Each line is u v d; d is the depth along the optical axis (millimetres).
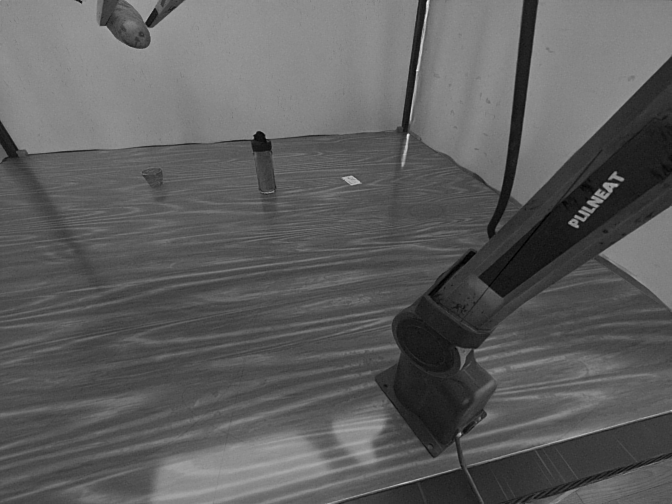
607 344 388
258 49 924
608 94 478
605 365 364
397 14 955
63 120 936
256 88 986
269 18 889
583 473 279
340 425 310
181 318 423
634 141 119
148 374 355
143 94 935
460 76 840
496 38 692
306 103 1056
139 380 349
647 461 306
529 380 349
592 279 487
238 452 290
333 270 505
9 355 376
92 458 287
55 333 403
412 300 450
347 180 795
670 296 437
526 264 170
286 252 545
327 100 1057
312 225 618
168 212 662
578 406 325
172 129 1010
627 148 121
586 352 378
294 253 543
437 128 961
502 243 175
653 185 121
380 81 1050
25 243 569
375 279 487
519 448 293
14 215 652
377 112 1111
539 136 624
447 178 806
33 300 451
